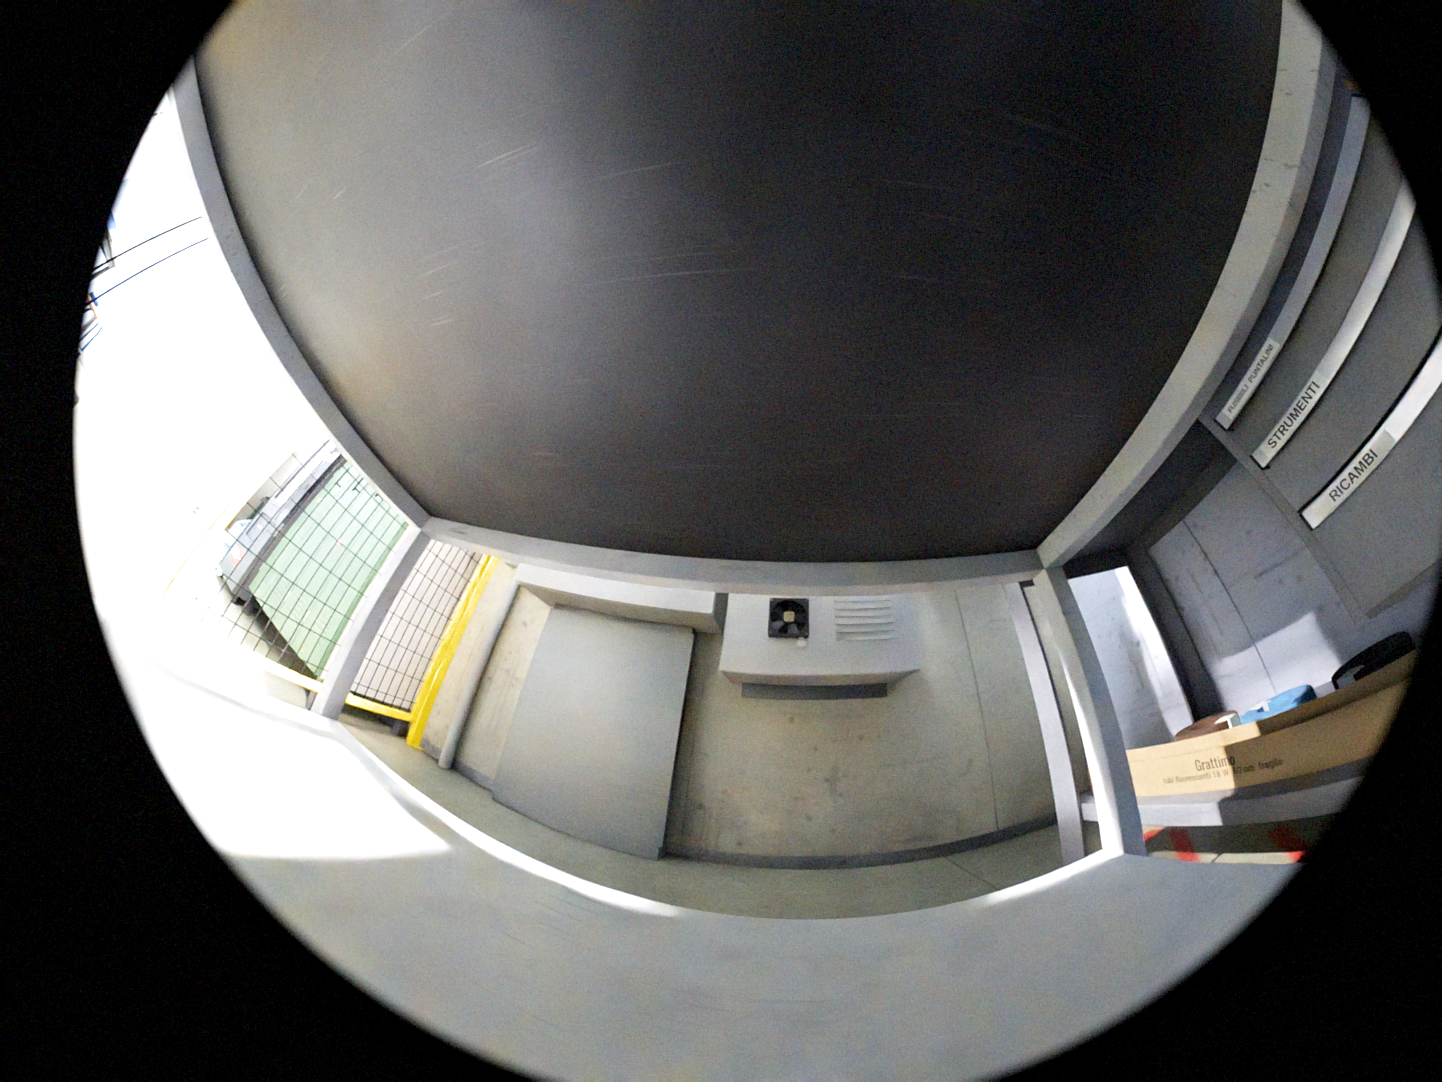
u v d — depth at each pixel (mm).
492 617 1107
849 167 158
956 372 246
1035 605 1075
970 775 662
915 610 1150
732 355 252
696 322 234
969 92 116
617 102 133
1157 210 125
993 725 771
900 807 629
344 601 606
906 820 593
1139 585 674
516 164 151
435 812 160
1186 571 539
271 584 535
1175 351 194
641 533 444
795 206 177
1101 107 96
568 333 242
